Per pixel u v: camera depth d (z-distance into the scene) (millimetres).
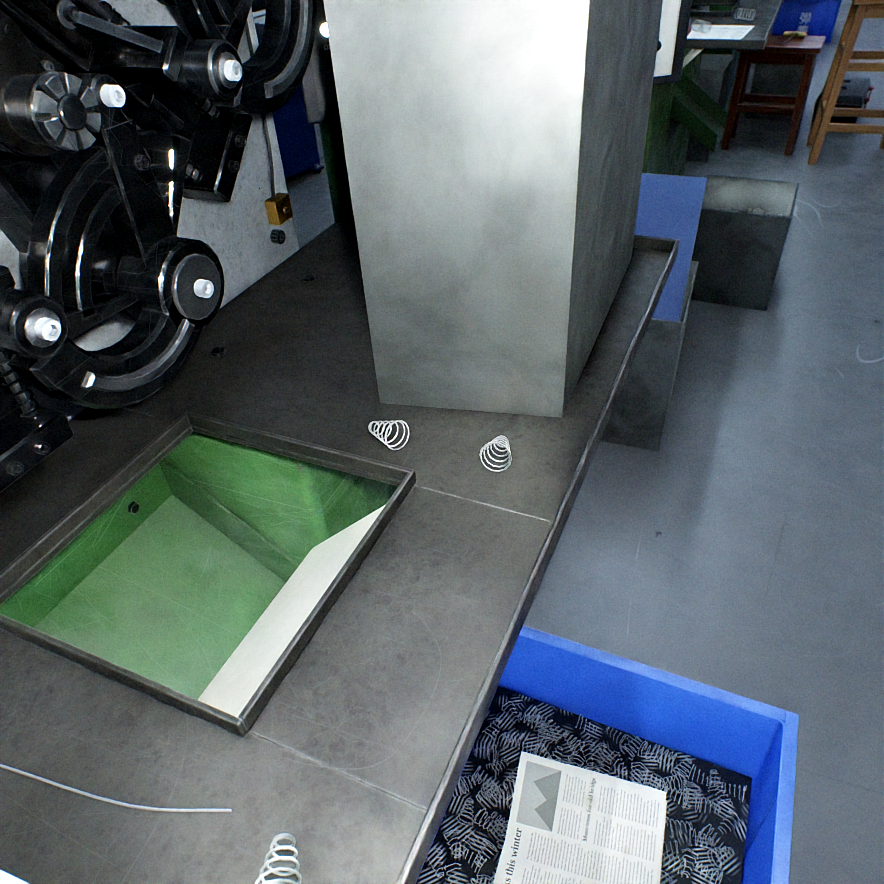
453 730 359
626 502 1582
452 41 403
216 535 686
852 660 1245
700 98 2149
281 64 548
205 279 517
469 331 523
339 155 898
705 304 2247
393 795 336
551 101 412
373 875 309
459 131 434
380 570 444
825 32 4958
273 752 356
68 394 434
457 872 855
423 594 428
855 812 1051
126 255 496
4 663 407
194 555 665
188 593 644
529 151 432
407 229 482
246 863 316
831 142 3372
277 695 381
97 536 610
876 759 1109
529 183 445
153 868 317
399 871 310
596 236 538
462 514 479
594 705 980
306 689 382
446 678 383
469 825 896
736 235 2093
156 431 572
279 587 691
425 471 515
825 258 2444
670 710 914
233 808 335
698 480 1623
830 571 1399
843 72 2932
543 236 465
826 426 1745
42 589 569
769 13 1819
